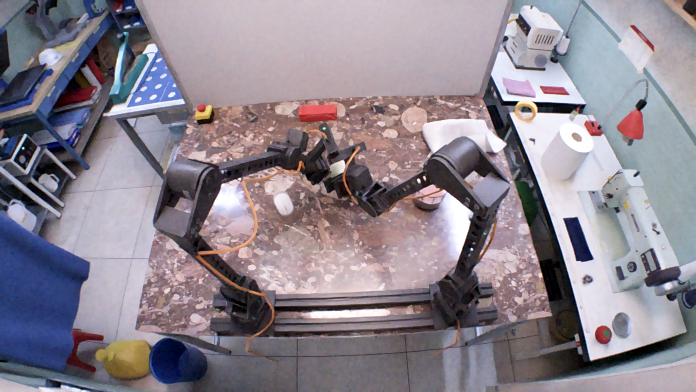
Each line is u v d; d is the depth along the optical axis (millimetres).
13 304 784
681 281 923
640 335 965
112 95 1607
